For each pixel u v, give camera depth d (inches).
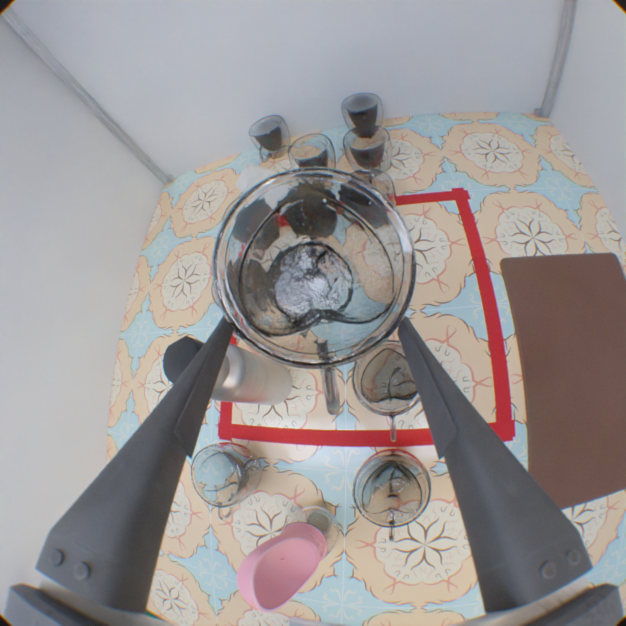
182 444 3.07
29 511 10.83
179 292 22.70
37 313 15.28
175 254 24.61
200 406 3.71
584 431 10.74
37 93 11.95
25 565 8.27
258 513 14.84
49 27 8.75
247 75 18.77
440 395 3.49
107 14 10.24
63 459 15.33
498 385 13.54
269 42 15.91
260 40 15.67
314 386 16.72
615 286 12.34
